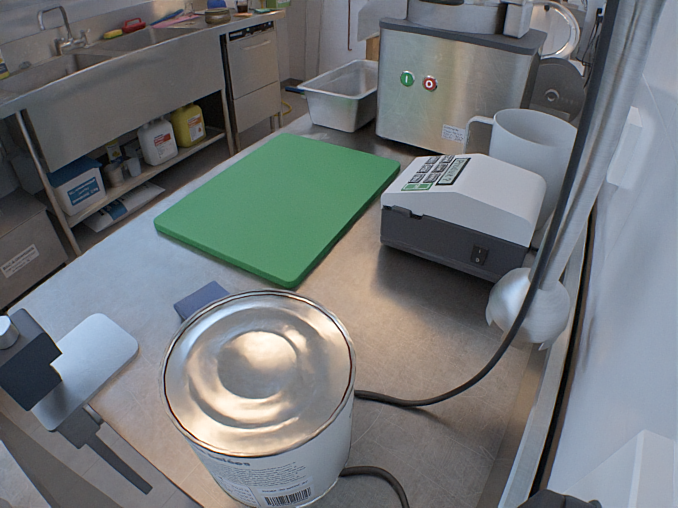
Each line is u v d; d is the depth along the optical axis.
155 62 1.817
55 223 2.172
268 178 0.765
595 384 0.283
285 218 0.668
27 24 1.687
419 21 0.743
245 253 0.601
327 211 0.684
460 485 0.364
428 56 0.746
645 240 0.287
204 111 2.637
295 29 3.497
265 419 0.270
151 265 0.600
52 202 1.647
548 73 0.935
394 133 0.890
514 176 0.553
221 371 0.298
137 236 0.654
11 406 1.279
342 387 0.290
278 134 0.949
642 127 0.406
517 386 0.449
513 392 0.443
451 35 0.695
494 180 0.539
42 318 0.511
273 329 0.330
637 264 0.290
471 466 0.379
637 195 0.354
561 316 0.336
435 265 0.608
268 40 2.442
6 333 0.342
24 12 1.648
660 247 0.247
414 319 0.529
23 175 1.998
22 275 1.656
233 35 2.209
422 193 0.539
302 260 0.591
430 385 0.454
